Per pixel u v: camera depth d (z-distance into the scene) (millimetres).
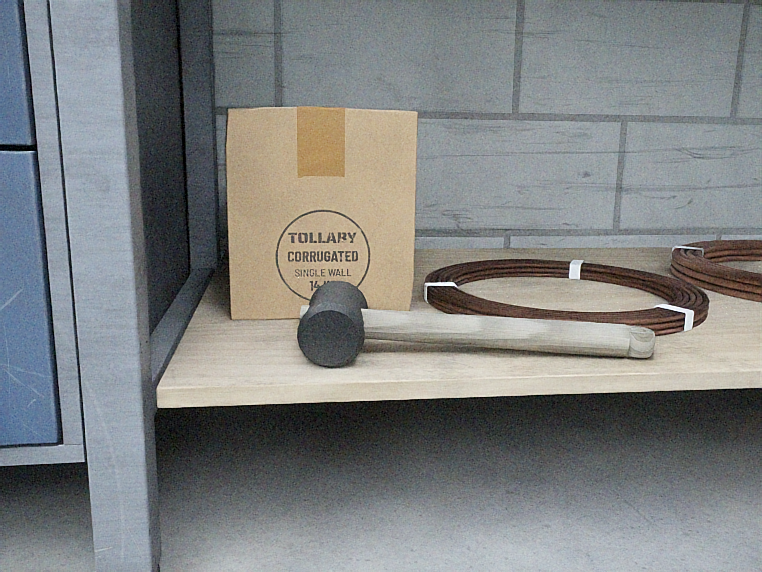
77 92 489
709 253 1097
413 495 749
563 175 1244
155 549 590
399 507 725
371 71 1162
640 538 678
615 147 1246
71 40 482
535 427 924
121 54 491
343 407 978
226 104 1143
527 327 630
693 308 755
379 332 630
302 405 983
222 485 763
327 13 1134
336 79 1158
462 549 655
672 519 712
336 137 717
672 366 625
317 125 712
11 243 507
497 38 1178
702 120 1257
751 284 878
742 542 675
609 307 828
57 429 543
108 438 546
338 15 1136
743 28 1230
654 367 622
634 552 656
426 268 1038
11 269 511
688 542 673
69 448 550
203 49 1053
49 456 550
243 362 616
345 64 1154
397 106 1180
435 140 1201
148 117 822
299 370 598
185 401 560
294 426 914
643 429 924
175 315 841
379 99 1174
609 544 667
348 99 1167
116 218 511
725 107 1256
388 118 721
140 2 787
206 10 1042
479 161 1219
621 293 900
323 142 716
